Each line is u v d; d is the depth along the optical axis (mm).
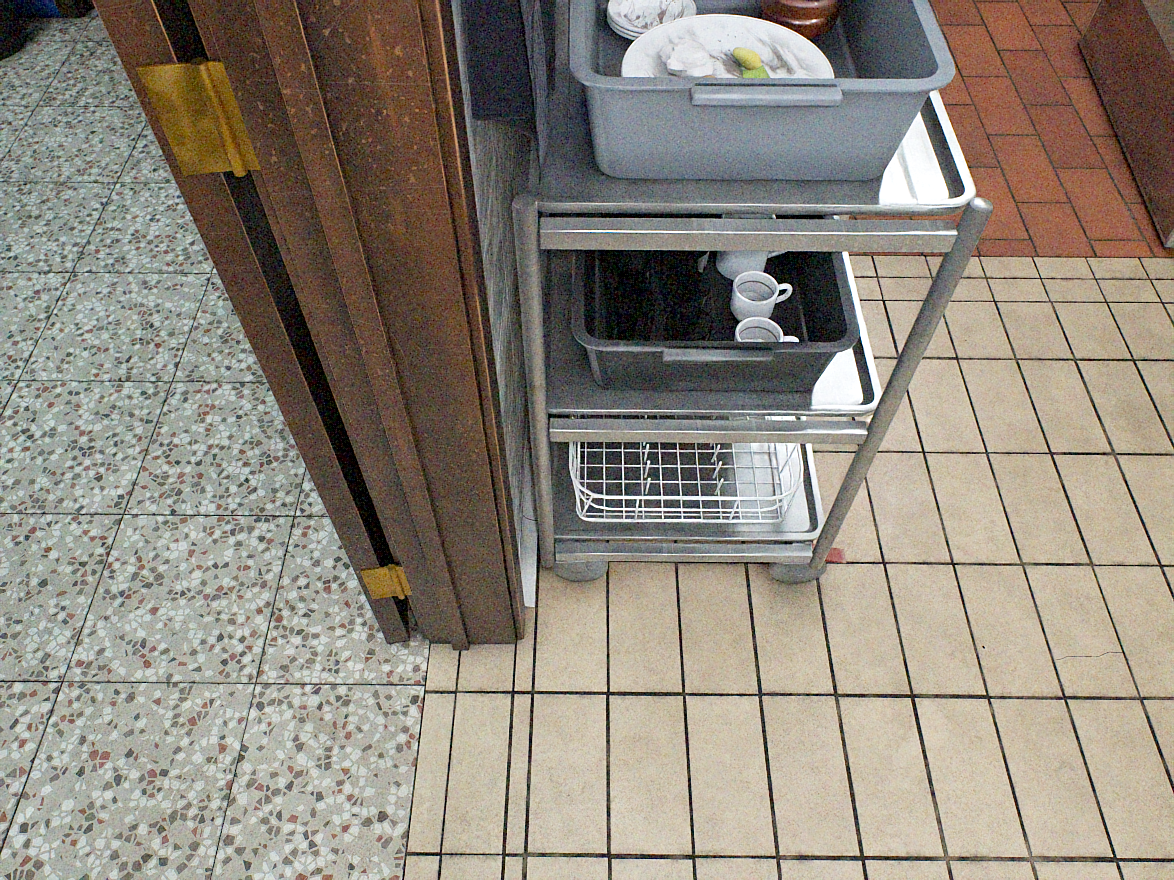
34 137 2383
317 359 1038
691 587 1607
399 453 1041
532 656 1529
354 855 1343
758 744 1442
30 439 1796
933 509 1706
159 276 2073
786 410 1176
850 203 895
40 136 2386
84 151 2348
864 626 1564
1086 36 2603
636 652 1534
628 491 1525
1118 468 1764
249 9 617
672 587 1607
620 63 1057
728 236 900
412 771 1416
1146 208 2227
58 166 2310
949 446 1794
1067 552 1652
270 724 1459
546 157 959
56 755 1428
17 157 2332
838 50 1075
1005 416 1839
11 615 1571
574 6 895
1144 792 1400
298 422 1009
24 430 1809
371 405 986
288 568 1627
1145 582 1616
